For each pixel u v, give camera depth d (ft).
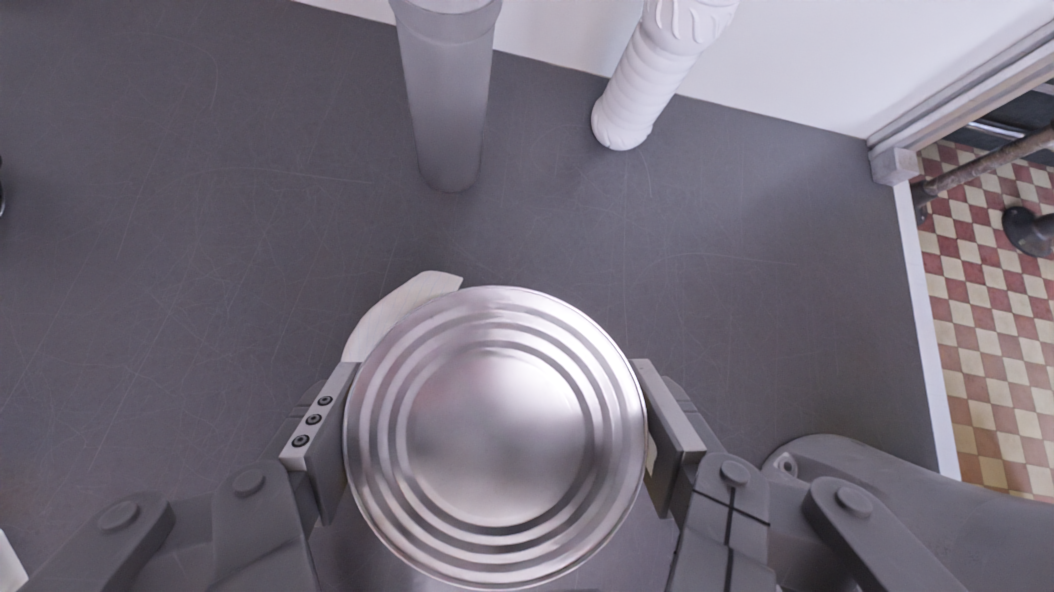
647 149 1.804
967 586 0.880
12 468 1.160
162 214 1.429
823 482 0.240
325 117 1.631
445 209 1.584
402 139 1.649
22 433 1.187
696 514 0.219
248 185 1.503
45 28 1.578
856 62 1.634
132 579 0.198
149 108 1.539
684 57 1.296
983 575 0.864
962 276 5.287
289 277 1.425
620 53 1.768
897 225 1.871
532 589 1.247
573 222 1.644
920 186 5.155
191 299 1.359
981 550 0.892
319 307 1.409
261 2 1.754
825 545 0.221
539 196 1.658
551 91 1.826
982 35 1.461
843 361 1.625
